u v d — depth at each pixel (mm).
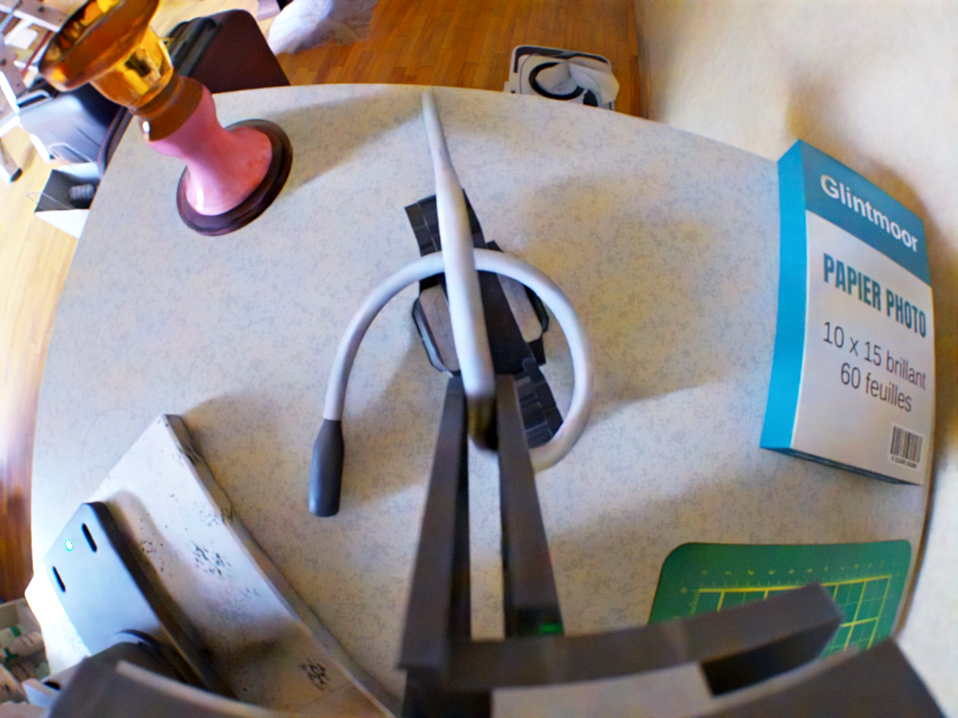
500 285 149
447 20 1058
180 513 147
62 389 171
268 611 141
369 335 170
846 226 149
